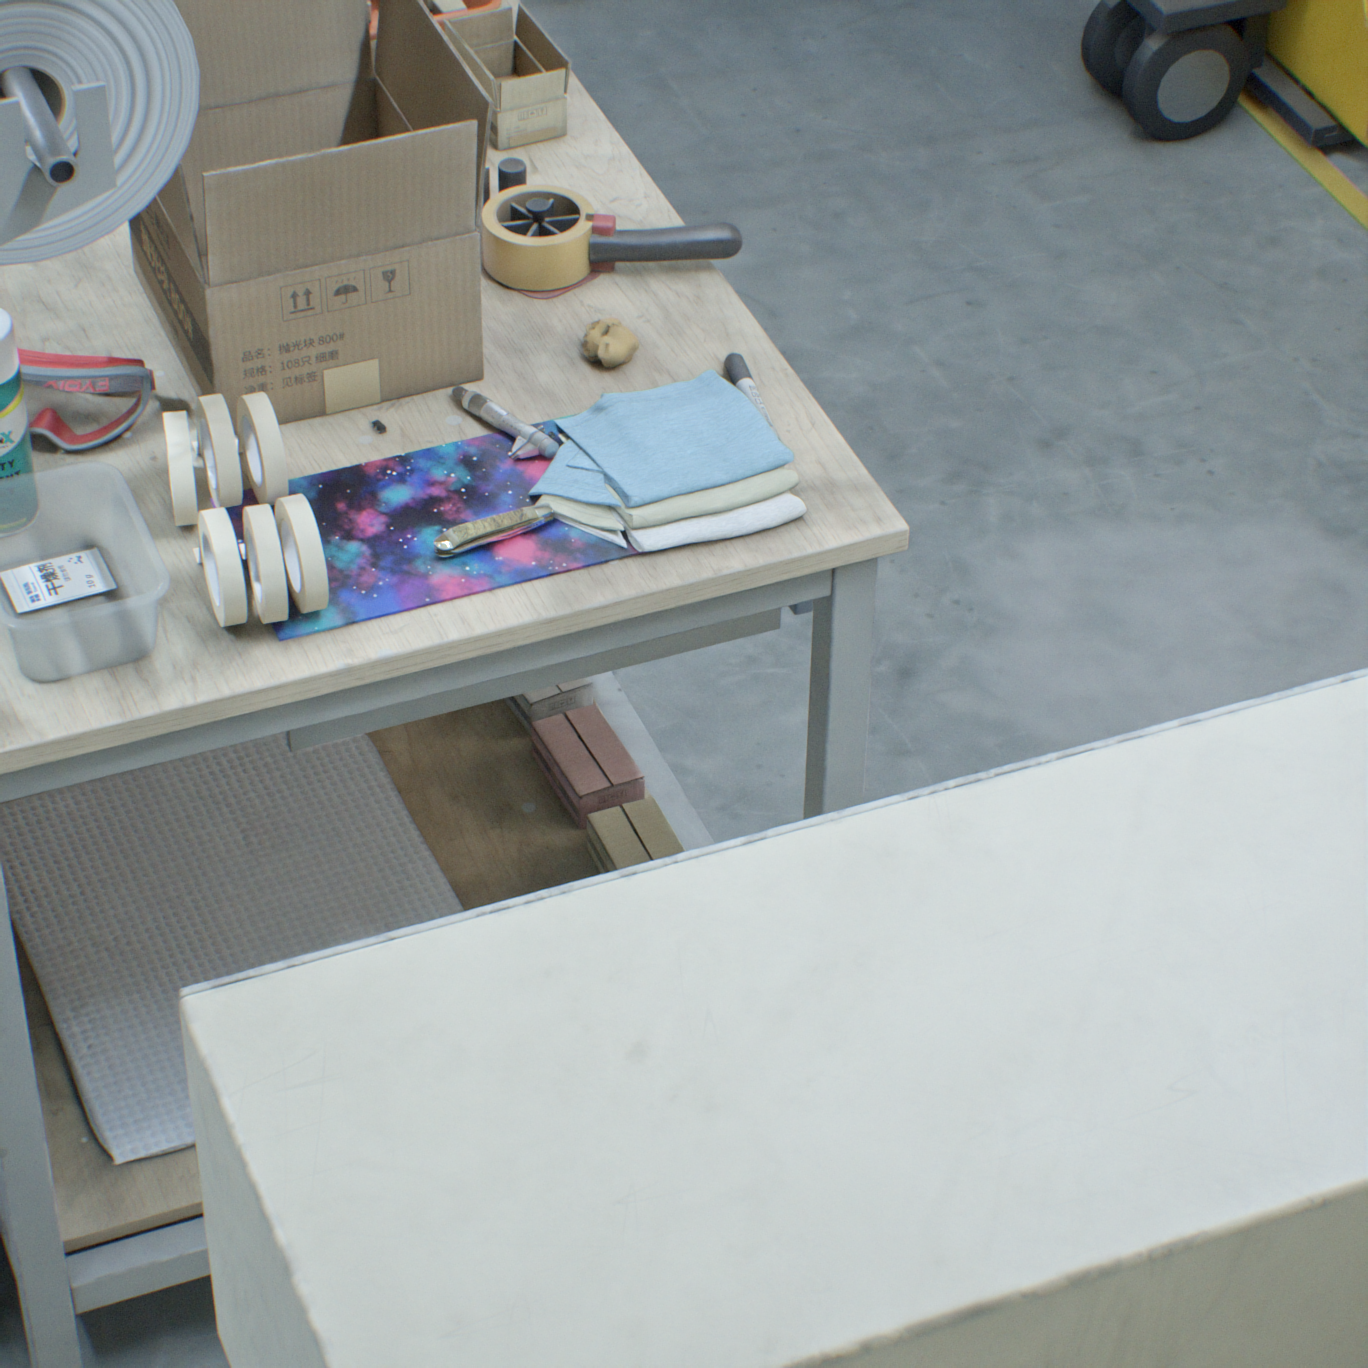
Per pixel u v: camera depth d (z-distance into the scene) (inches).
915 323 173.44
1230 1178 45.89
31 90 91.76
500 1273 44.55
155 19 93.40
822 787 116.12
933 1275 44.58
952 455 164.95
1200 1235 45.18
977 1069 47.37
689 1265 44.68
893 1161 46.07
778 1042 47.73
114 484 110.66
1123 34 186.82
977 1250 44.91
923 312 174.19
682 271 120.33
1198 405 168.24
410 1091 46.97
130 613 105.67
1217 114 186.39
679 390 113.95
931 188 183.11
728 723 149.88
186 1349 123.52
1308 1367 48.13
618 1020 48.03
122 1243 118.63
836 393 168.76
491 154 126.11
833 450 112.38
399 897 130.17
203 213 119.45
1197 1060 47.53
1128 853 50.71
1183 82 183.94
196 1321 124.50
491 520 108.18
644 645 114.26
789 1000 48.35
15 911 129.07
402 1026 47.90
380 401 114.04
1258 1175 45.94
